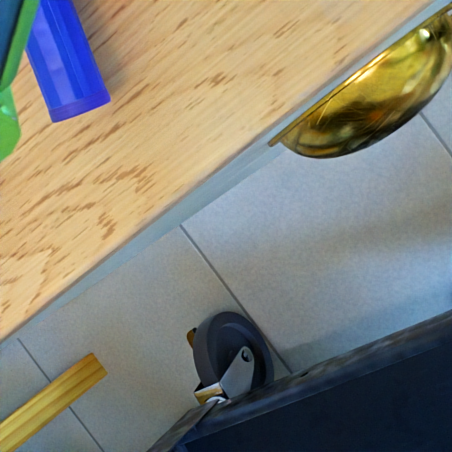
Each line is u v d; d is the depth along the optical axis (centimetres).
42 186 43.0
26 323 49.1
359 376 111.9
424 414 110.5
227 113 38.4
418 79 44.9
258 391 121.5
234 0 36.8
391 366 110.3
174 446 125.0
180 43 38.3
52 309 55.1
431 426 110.6
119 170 41.1
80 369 149.9
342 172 127.6
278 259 135.2
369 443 114.5
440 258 125.9
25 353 158.7
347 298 132.8
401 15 34.6
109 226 42.2
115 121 40.5
